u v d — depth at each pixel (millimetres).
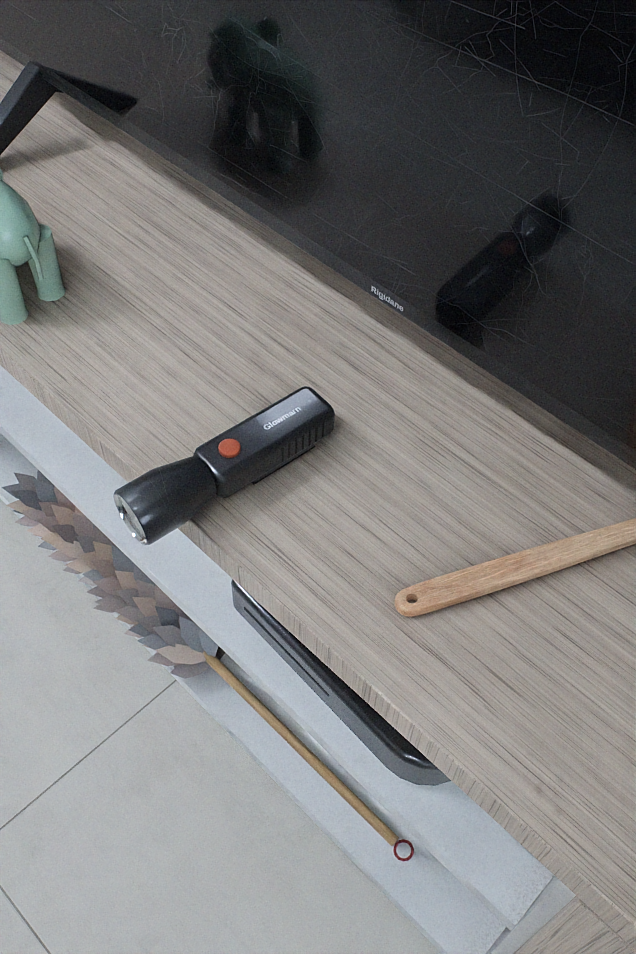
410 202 565
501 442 651
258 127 633
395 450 644
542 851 487
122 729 1045
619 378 523
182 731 1045
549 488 627
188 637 952
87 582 1024
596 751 511
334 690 722
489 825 708
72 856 957
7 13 798
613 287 489
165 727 1048
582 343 528
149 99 712
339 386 681
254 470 602
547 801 493
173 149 728
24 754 1023
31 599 1146
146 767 1018
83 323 715
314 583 574
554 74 442
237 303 735
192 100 671
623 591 577
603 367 527
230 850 966
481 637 554
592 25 413
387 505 614
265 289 747
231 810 991
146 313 725
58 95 922
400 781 727
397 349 708
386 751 702
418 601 557
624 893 465
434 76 496
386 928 923
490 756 508
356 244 628
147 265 761
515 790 496
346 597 568
